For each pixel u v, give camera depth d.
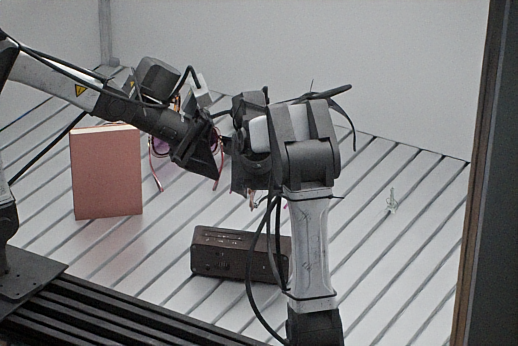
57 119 3.094
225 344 2.380
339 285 2.600
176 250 2.682
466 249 1.874
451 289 2.601
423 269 2.650
